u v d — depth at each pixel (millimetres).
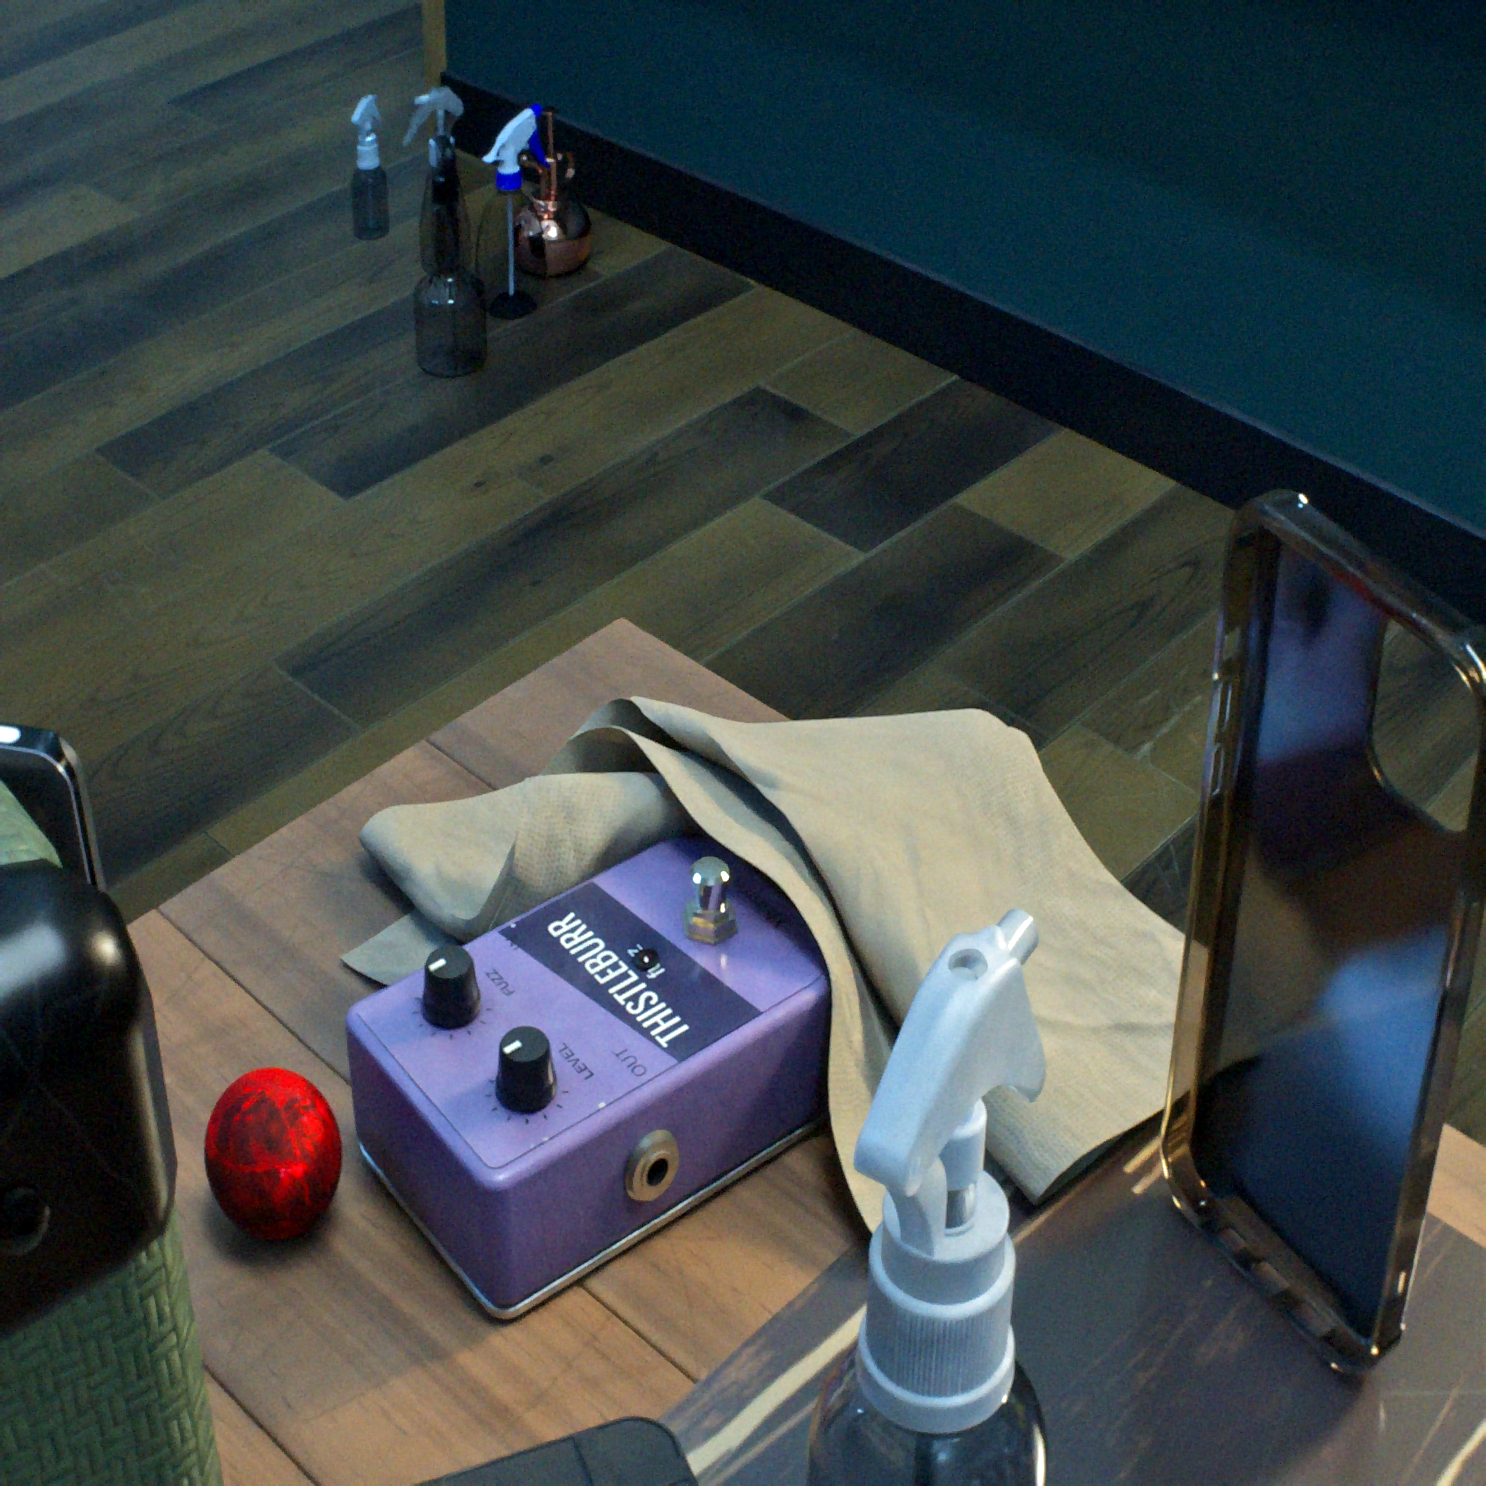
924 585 2379
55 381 2747
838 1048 593
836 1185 598
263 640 2304
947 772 660
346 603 2355
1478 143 2140
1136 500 2514
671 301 2883
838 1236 585
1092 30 2437
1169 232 2455
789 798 628
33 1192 184
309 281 2943
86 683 2248
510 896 618
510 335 2814
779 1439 533
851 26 2684
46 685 2246
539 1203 550
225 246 3035
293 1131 564
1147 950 642
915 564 2410
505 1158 544
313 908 683
